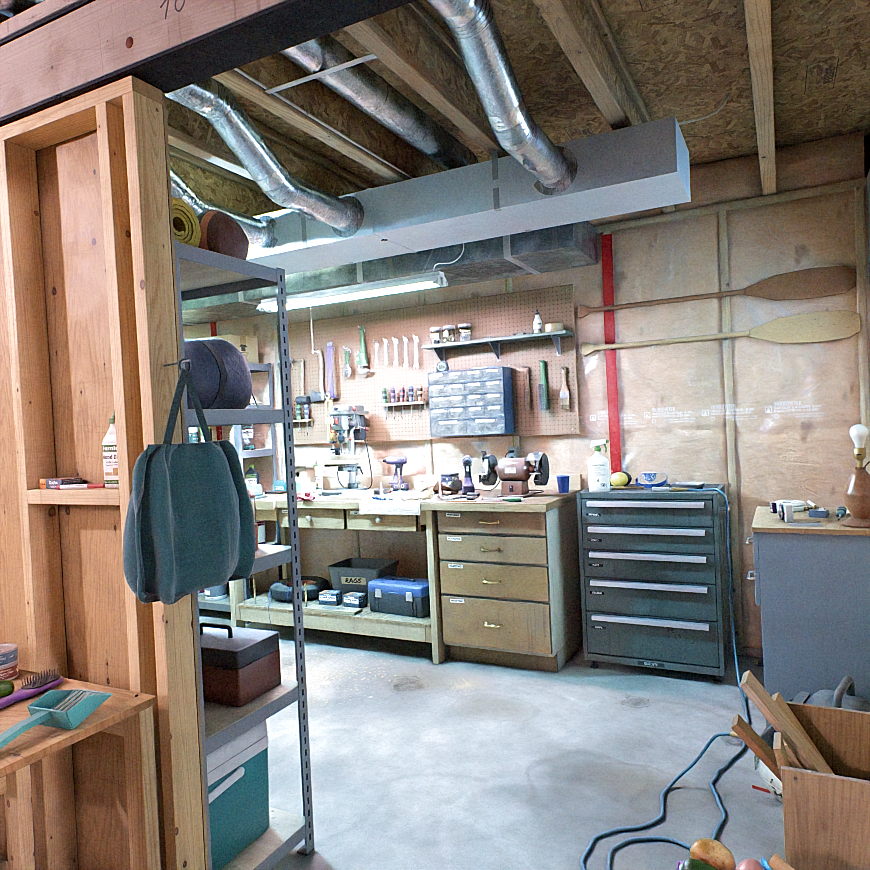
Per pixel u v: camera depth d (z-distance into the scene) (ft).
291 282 14.030
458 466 14.517
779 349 11.607
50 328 6.324
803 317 11.371
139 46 5.160
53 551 6.317
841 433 11.265
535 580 11.497
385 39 6.433
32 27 5.707
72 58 5.509
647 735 9.255
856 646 8.019
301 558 16.473
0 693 5.356
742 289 11.744
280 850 6.660
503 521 11.719
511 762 8.697
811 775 4.946
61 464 6.335
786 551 8.310
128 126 5.327
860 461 8.148
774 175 10.631
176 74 5.314
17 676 5.877
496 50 6.579
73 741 4.663
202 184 10.897
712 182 12.001
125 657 6.039
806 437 11.488
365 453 15.565
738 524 12.055
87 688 5.506
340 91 7.427
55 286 6.265
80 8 5.439
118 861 6.190
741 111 10.073
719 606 10.735
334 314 15.814
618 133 8.375
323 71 6.962
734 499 12.017
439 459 14.684
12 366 6.131
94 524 6.157
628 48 8.182
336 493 13.980
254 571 6.455
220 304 14.980
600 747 8.981
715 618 10.770
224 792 6.406
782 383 11.587
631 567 11.334
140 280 5.341
